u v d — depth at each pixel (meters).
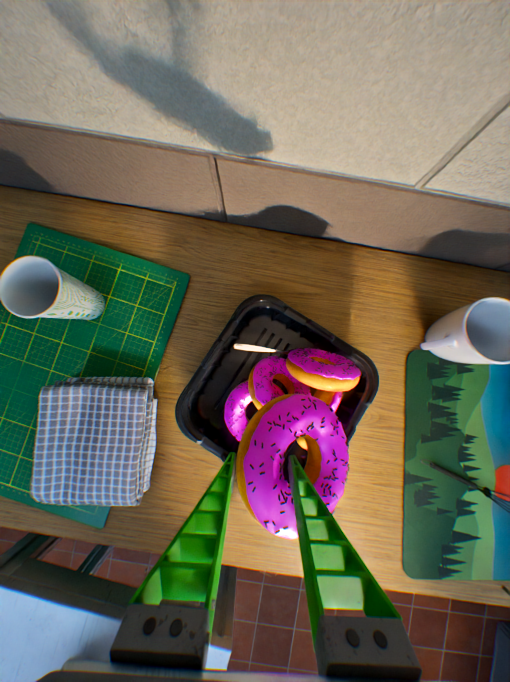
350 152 0.245
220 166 0.294
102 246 0.406
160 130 0.257
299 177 0.290
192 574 0.103
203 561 0.119
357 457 0.399
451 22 0.144
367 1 0.141
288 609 1.201
